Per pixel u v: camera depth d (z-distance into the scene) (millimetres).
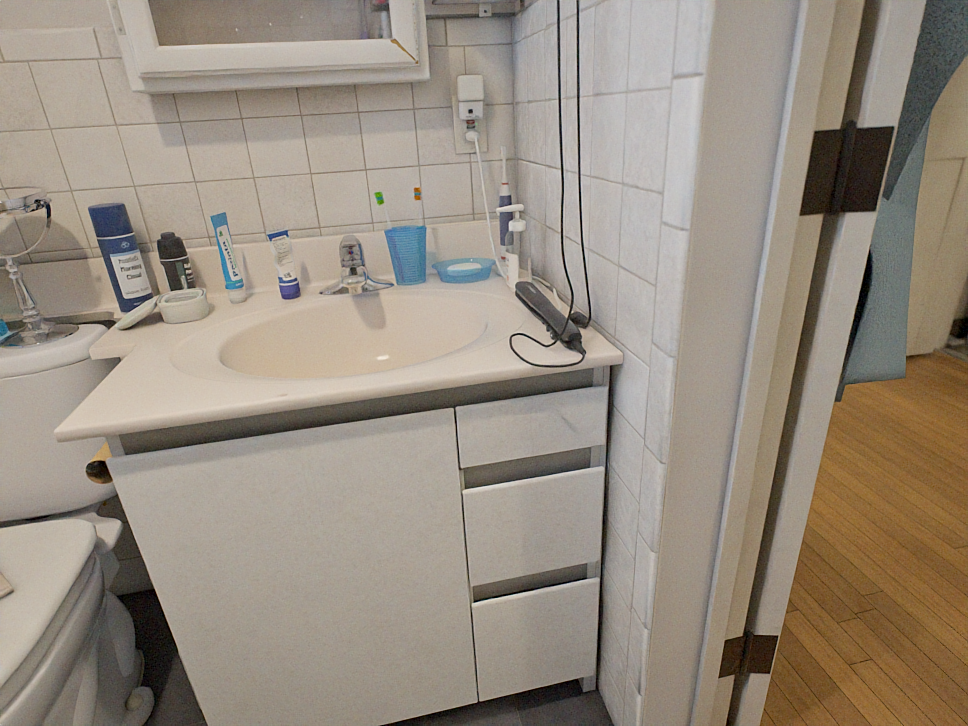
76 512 1129
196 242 1161
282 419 780
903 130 705
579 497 918
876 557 1440
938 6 648
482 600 1030
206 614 855
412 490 845
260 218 1168
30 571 901
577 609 1020
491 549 922
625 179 733
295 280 1129
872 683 1135
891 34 569
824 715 1081
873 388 2256
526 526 919
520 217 1257
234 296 1118
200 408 712
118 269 1060
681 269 634
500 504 890
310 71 1016
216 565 825
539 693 1152
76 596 905
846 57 575
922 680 1136
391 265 1242
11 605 837
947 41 646
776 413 744
